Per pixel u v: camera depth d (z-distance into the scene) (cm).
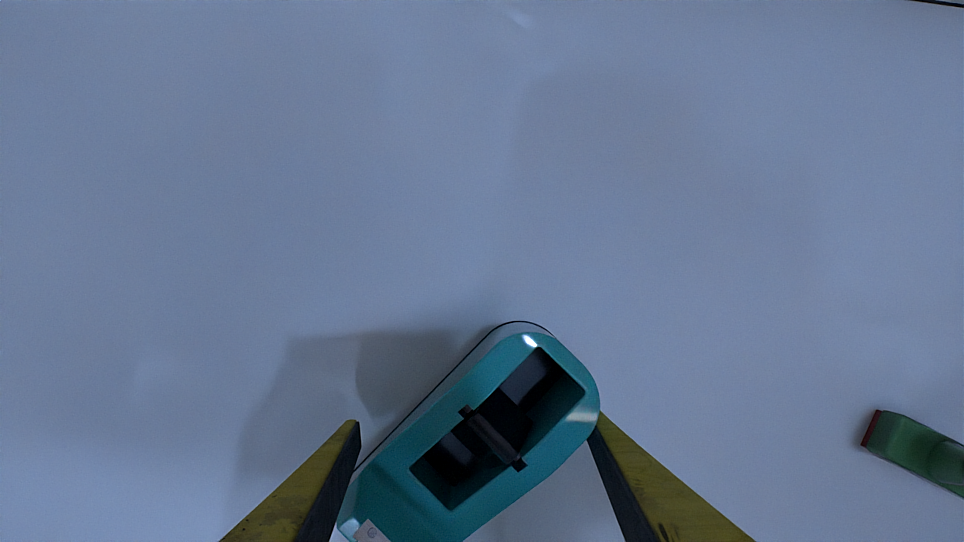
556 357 17.3
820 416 22.1
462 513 18.9
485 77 22.9
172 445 22.1
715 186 22.7
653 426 22.1
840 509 21.9
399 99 22.9
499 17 23.1
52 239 22.5
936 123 22.8
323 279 22.5
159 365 22.3
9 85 22.9
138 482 22.0
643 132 22.8
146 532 21.9
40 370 22.2
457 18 23.1
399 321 22.4
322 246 22.5
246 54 23.0
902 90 22.9
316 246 22.5
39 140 22.8
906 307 22.4
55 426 22.1
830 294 22.4
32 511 21.9
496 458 17.8
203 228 22.6
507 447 17.5
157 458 22.0
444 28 23.1
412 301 22.4
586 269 22.5
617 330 22.3
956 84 22.9
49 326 22.3
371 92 22.9
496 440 17.5
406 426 19.2
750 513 21.9
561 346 17.6
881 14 23.1
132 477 22.0
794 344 22.3
